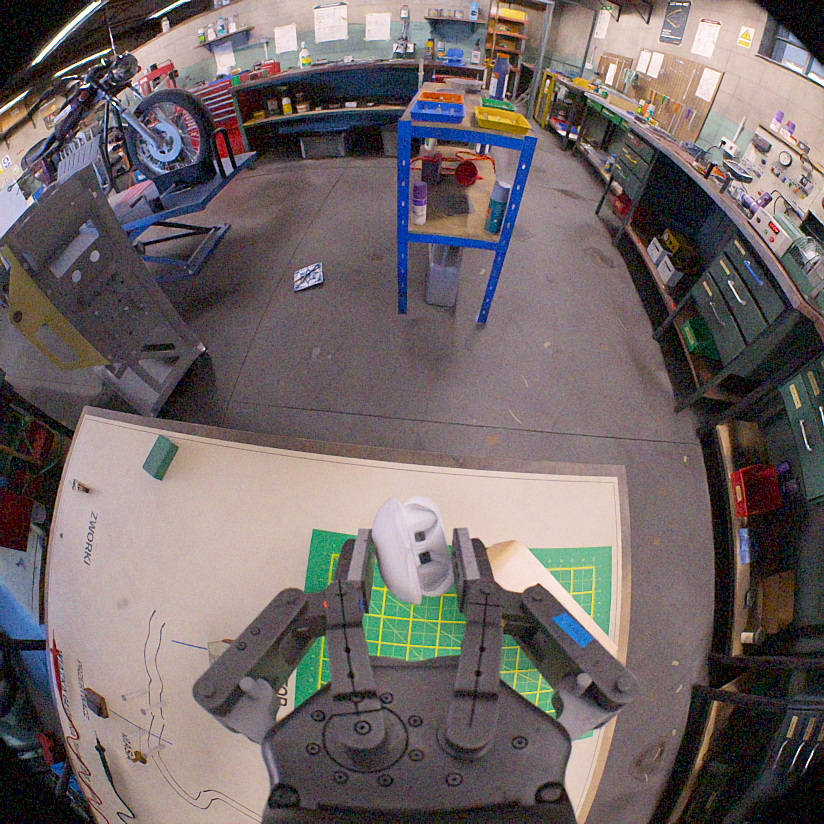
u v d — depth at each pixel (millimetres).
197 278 1547
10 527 452
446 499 304
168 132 857
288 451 317
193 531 272
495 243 1046
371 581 135
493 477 315
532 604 99
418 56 1695
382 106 1815
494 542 287
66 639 173
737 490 920
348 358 1322
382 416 1217
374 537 139
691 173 921
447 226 1053
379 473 312
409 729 58
